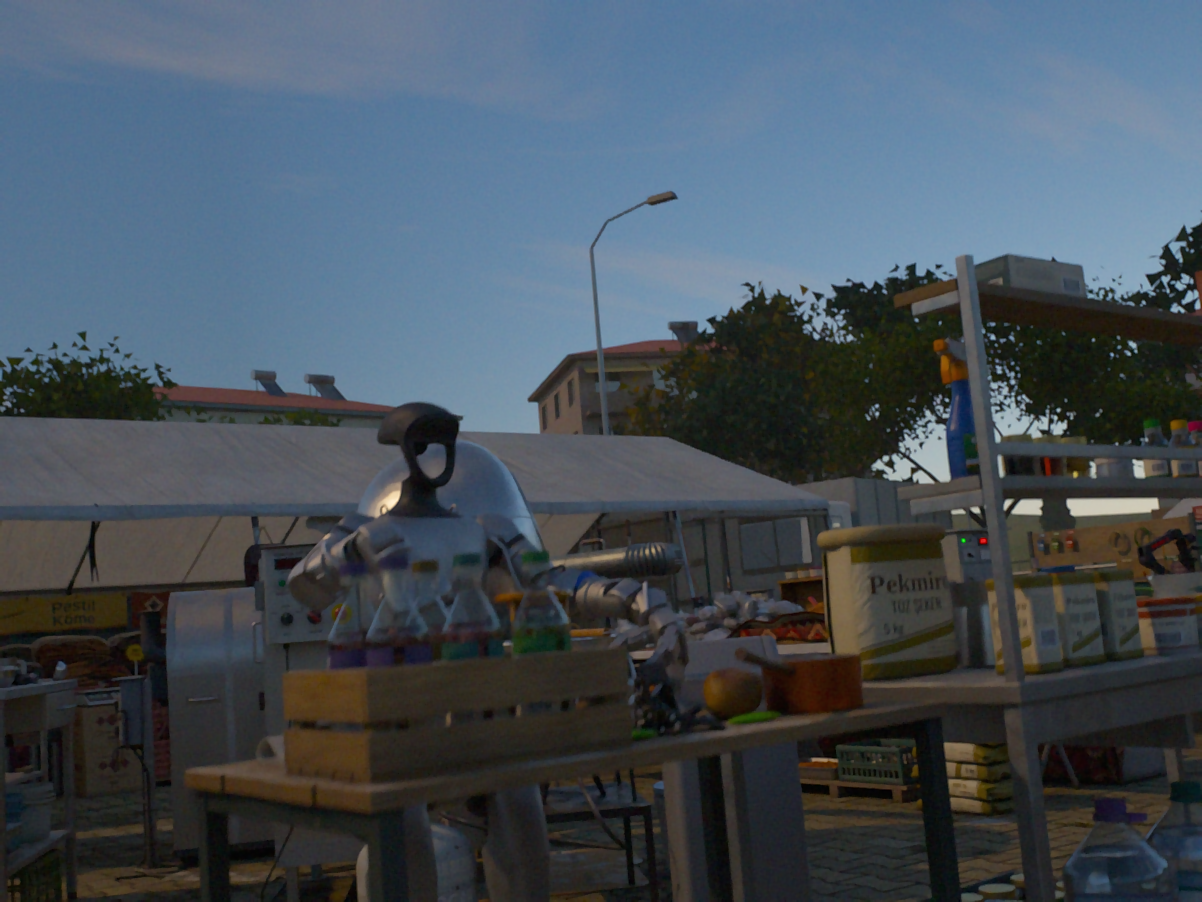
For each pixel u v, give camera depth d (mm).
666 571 5303
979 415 1887
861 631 2108
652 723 1705
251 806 1563
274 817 1510
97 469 9824
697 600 11475
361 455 11479
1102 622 2129
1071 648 2052
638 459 13664
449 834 3907
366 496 4859
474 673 1439
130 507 8814
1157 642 2209
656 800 4665
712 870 2182
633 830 5715
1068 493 2118
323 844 4478
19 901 5155
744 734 1616
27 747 9051
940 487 1938
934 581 2167
